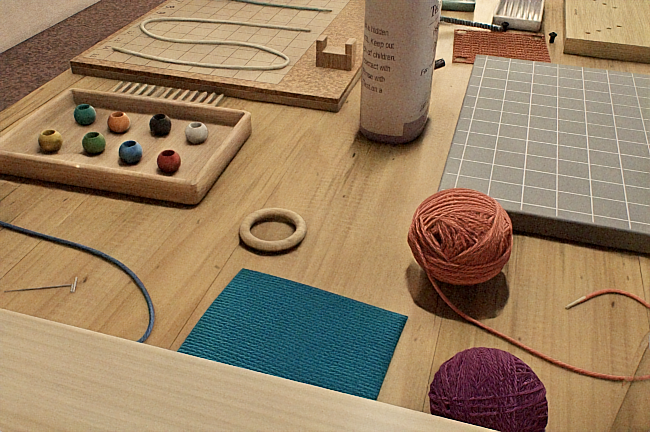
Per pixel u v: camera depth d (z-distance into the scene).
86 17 3.051
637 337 0.401
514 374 0.306
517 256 0.465
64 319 0.407
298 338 0.394
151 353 0.226
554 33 0.809
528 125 0.590
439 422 0.205
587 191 0.502
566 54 0.782
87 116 0.596
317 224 0.493
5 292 0.426
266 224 0.492
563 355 0.388
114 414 0.205
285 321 0.406
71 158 0.554
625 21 0.821
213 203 0.514
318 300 0.421
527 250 0.471
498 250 0.404
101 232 0.481
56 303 0.418
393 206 0.514
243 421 0.204
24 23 2.781
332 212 0.506
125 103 0.622
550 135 0.575
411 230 0.427
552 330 0.405
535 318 0.414
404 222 0.496
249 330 0.399
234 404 0.209
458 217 0.402
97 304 0.418
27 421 0.203
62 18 3.010
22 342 0.230
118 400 0.210
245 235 0.467
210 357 0.381
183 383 0.216
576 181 0.513
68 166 0.517
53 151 0.563
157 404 0.209
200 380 0.217
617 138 0.572
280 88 0.654
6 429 0.200
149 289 0.431
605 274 0.450
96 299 0.422
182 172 0.538
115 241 0.472
